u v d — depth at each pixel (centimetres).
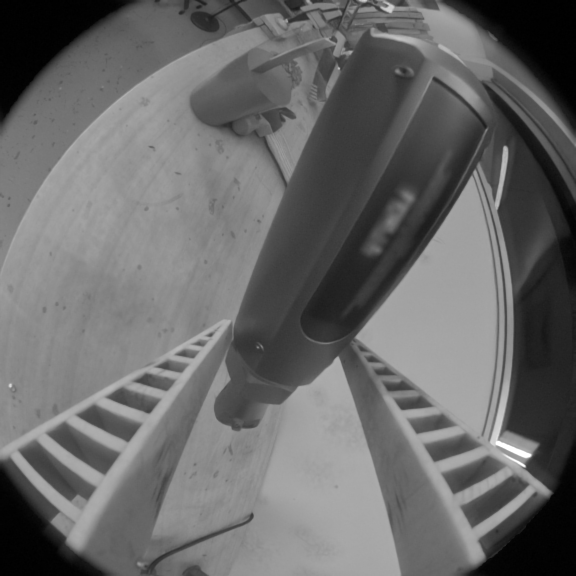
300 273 5.7
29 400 7.6
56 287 10.7
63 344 11.2
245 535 33.6
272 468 39.8
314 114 41.6
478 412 27.4
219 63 18.5
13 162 31.5
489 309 32.9
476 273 36.4
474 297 35.2
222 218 24.5
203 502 22.4
